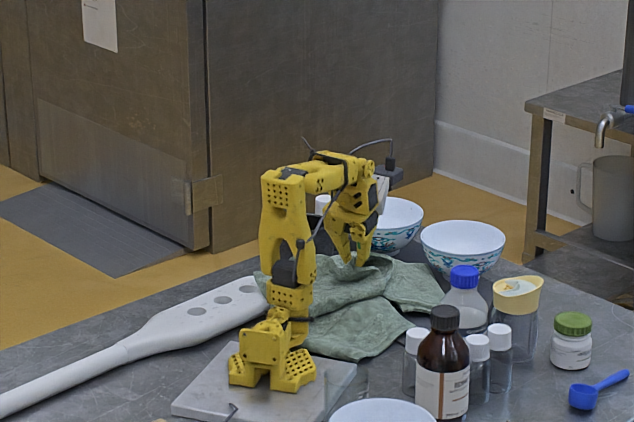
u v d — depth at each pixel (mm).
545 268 3650
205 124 4130
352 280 2016
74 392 1811
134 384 1830
